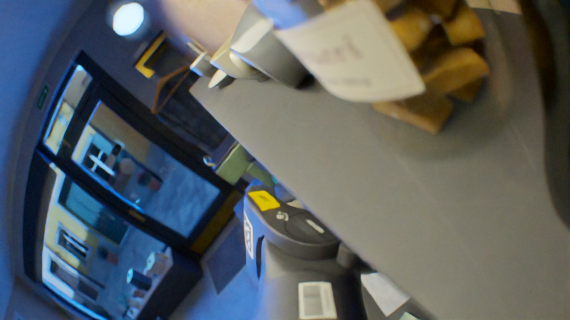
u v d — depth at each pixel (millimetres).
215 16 549
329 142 150
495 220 62
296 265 138
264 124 224
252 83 325
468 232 68
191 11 624
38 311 1233
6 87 635
